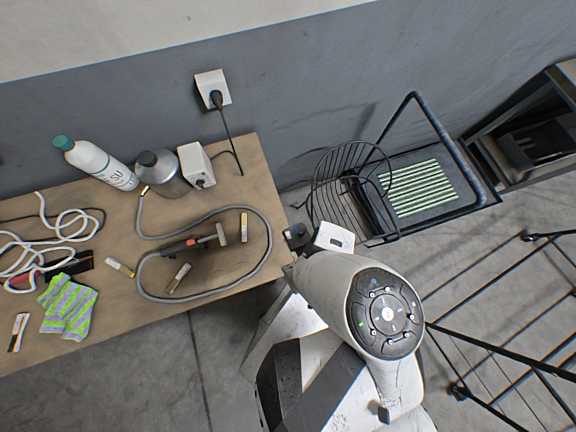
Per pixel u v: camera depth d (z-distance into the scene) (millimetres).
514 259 1566
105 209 747
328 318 188
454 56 851
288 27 542
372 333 156
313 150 1192
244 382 1327
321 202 1668
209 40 511
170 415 1276
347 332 162
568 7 810
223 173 793
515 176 1555
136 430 1254
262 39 549
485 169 1771
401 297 168
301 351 213
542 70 1204
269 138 953
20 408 1277
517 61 1035
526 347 1406
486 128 1580
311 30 569
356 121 1058
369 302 164
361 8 559
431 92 1038
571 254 1583
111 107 586
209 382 1324
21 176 706
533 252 1366
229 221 742
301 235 353
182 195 753
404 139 1476
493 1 674
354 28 603
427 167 1589
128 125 656
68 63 465
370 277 173
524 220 1651
